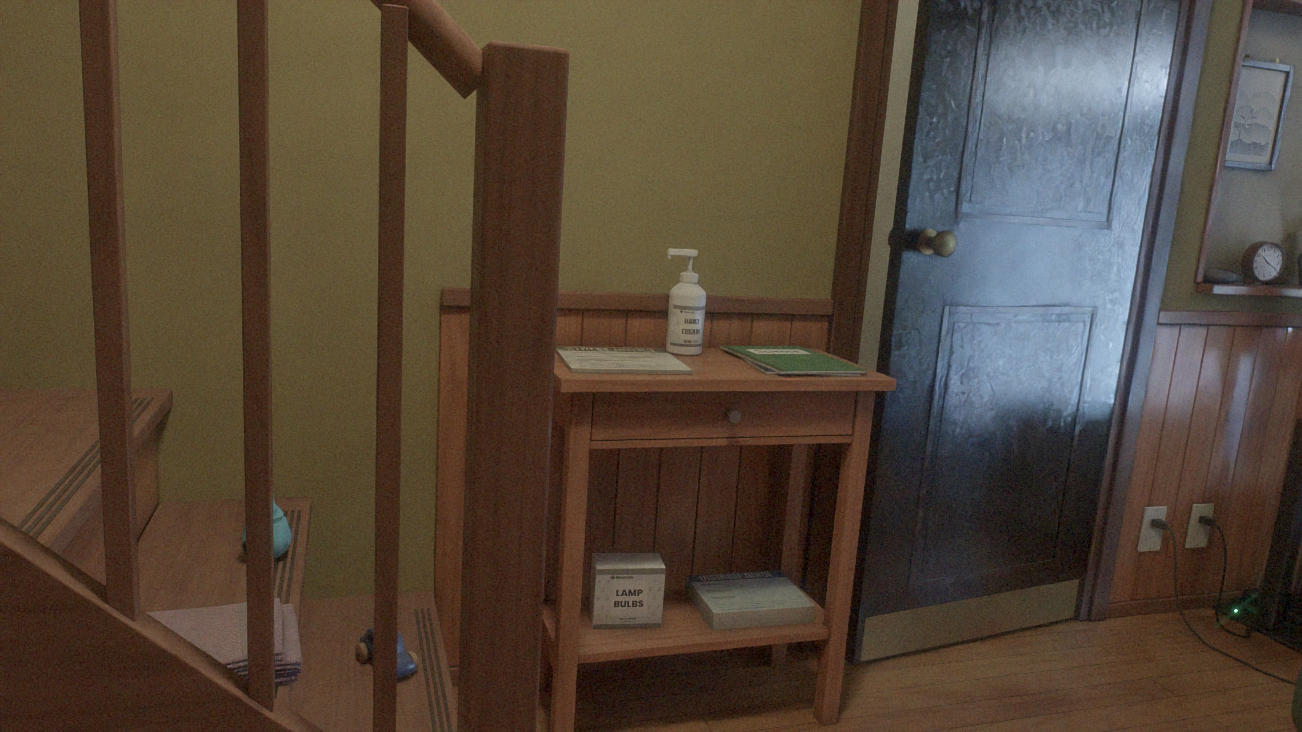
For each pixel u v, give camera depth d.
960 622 2.143
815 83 1.840
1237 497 2.429
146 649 0.811
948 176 1.863
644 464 1.879
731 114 1.798
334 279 1.632
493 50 0.797
